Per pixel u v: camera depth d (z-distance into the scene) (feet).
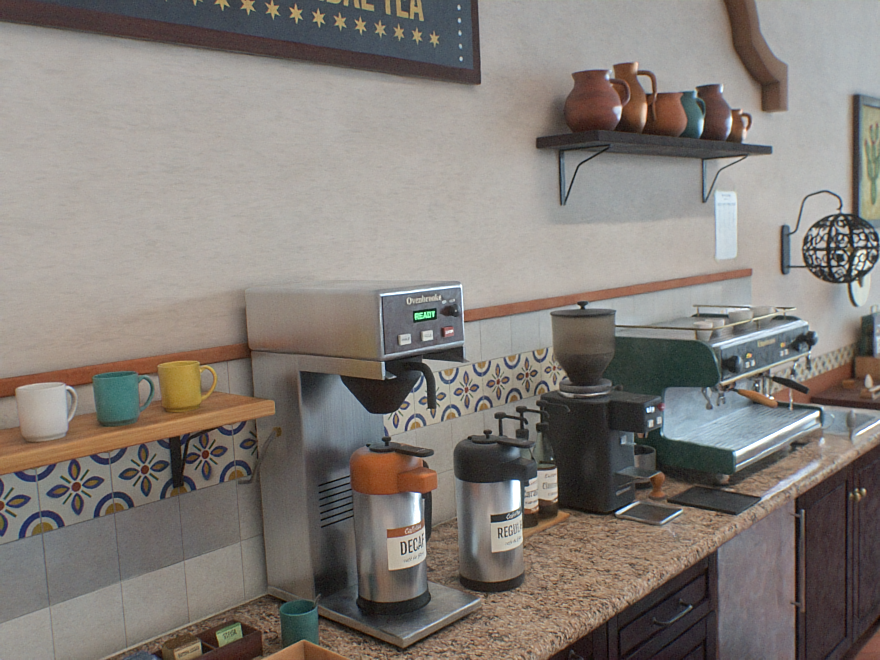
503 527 6.807
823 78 15.433
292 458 6.504
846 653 11.738
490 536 6.796
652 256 11.353
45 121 5.651
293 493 6.545
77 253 5.839
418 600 6.359
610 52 10.437
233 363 6.719
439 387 8.427
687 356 9.203
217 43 6.443
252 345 6.655
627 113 9.806
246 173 6.781
